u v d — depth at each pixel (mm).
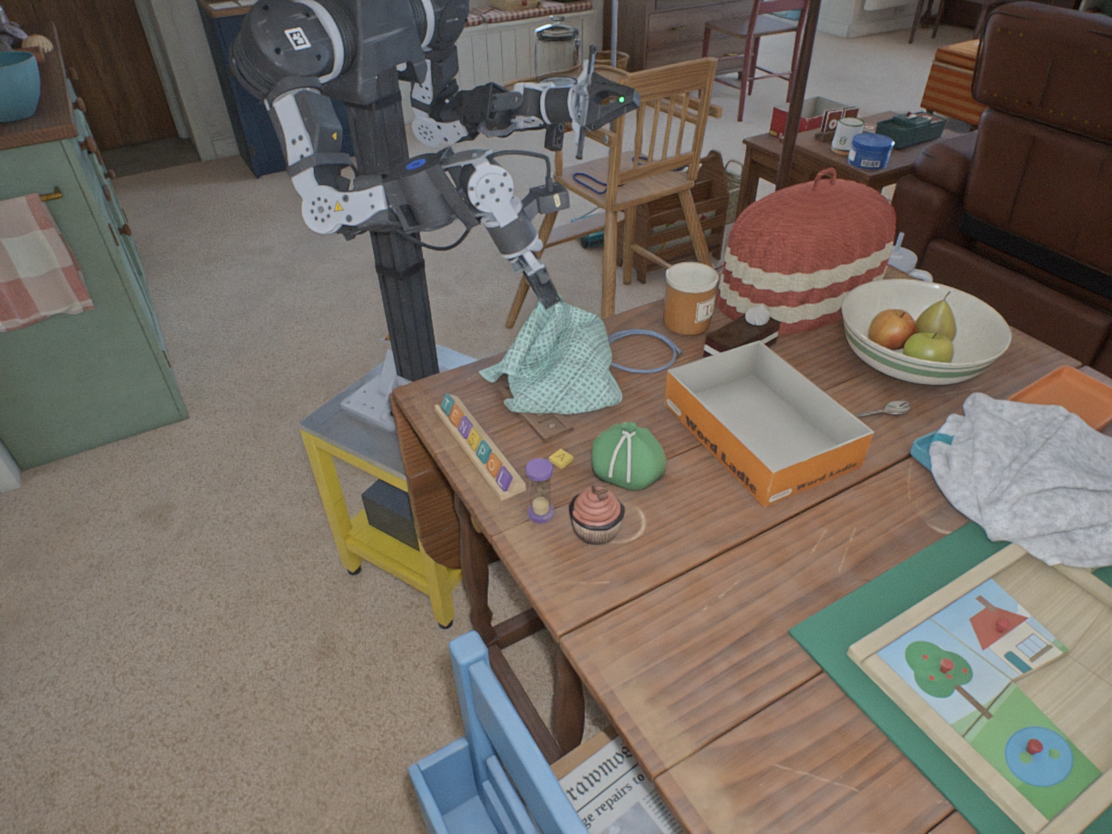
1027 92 1786
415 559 1607
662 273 2863
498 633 1466
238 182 3632
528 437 1016
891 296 1186
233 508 1936
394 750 1433
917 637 746
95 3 3642
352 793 1371
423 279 1326
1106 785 628
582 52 4562
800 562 844
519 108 1201
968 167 2087
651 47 4308
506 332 2560
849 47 5451
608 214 2039
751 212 1176
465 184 889
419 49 1093
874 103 4433
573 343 1076
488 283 2823
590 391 1033
